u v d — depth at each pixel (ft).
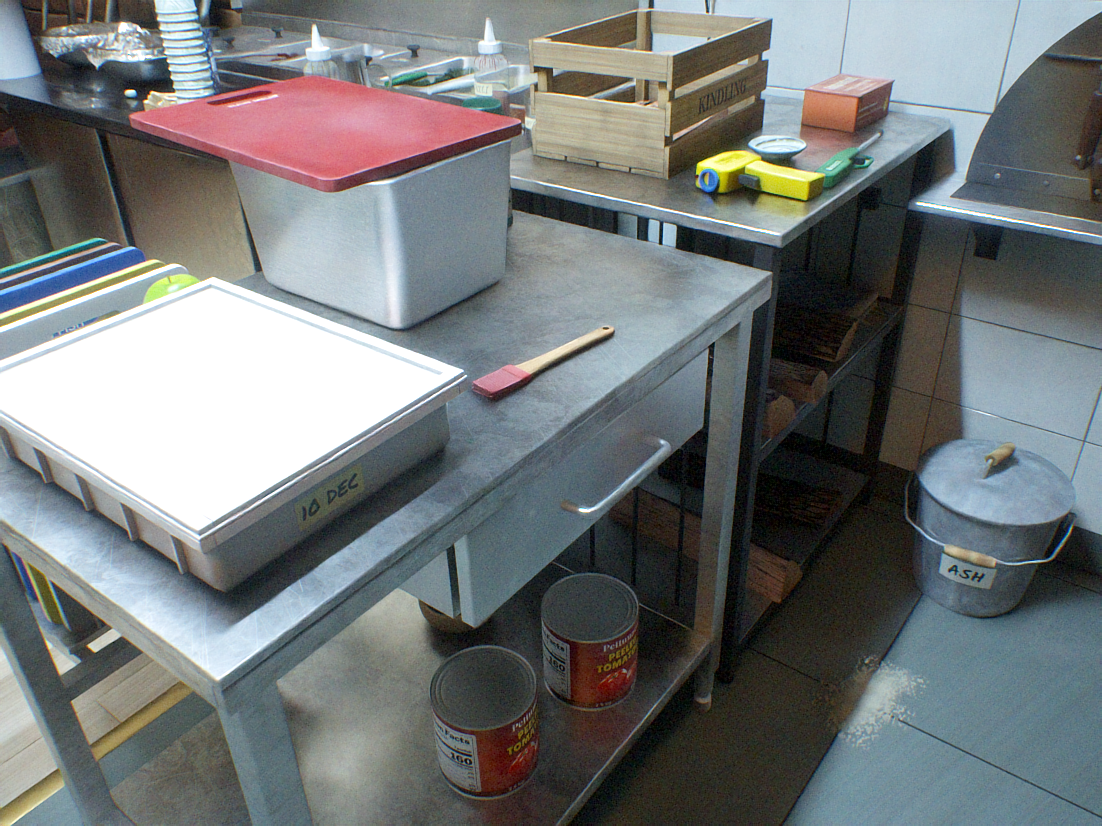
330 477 2.640
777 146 5.277
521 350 3.620
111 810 4.412
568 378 3.424
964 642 6.052
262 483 2.436
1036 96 5.319
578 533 3.478
